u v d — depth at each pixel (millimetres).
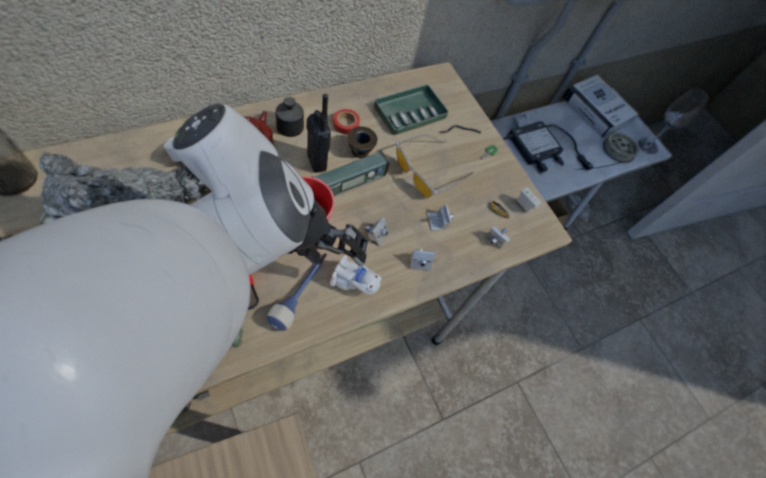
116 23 791
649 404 1626
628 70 1740
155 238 209
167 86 939
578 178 1405
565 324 1724
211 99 1016
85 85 862
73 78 841
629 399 1623
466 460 1444
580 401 1592
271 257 480
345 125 1008
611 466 1504
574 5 1178
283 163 503
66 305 153
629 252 1931
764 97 2214
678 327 1795
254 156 482
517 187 1026
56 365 144
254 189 451
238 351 765
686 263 1951
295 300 795
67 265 166
